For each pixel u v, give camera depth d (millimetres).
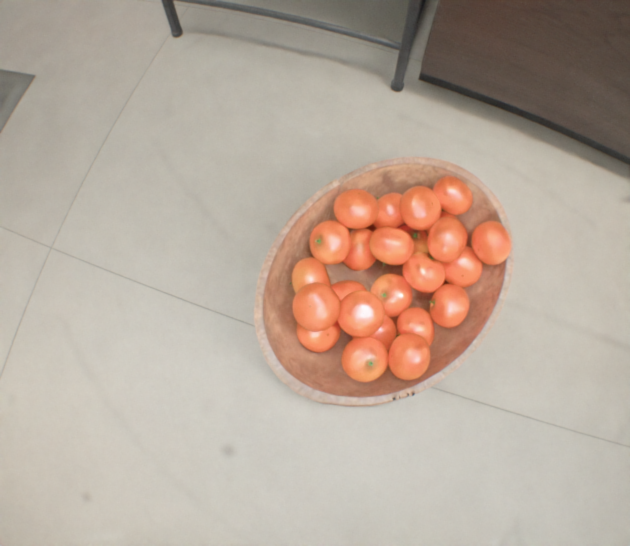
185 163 917
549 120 837
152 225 885
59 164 922
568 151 930
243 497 766
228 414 801
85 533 741
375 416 801
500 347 829
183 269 864
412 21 765
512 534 744
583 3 567
